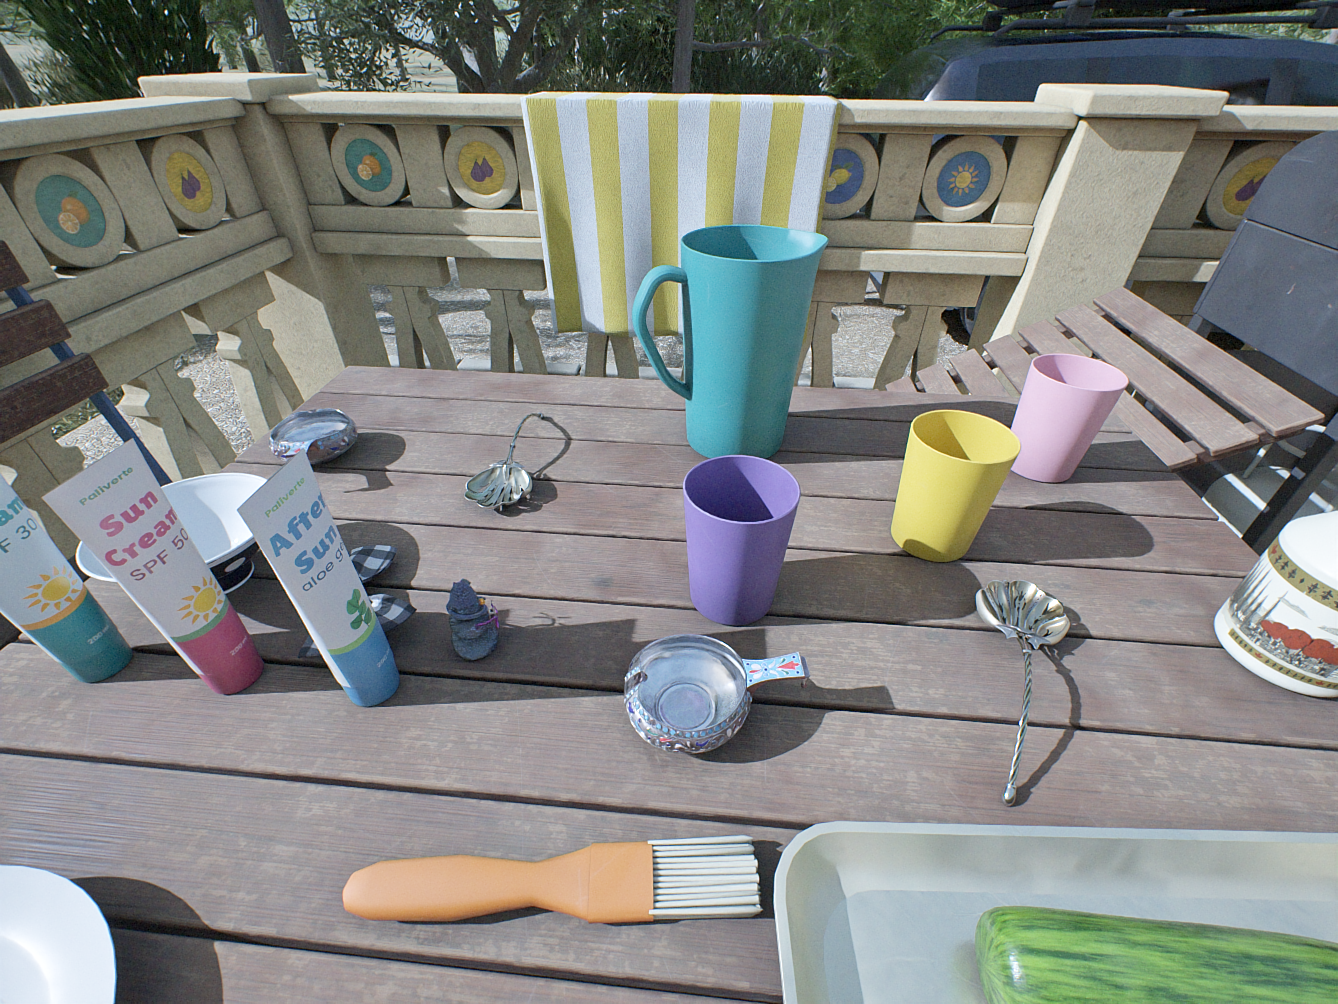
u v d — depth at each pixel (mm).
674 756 345
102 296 998
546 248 1358
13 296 807
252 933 277
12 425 779
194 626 338
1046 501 542
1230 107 1180
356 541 491
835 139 1182
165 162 1107
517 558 477
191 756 343
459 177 1333
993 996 244
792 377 551
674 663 388
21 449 914
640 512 525
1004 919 251
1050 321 1343
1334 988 227
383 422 646
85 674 375
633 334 1459
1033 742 354
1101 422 523
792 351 525
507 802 325
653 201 1284
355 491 546
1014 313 1347
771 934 277
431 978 262
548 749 348
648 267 1367
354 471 572
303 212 1380
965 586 456
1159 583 460
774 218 1286
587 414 663
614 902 274
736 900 279
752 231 552
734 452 575
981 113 1142
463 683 383
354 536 496
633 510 527
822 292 1418
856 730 359
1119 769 341
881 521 517
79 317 965
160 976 262
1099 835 291
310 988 259
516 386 715
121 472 300
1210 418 894
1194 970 230
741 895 280
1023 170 1228
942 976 263
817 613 434
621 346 1551
